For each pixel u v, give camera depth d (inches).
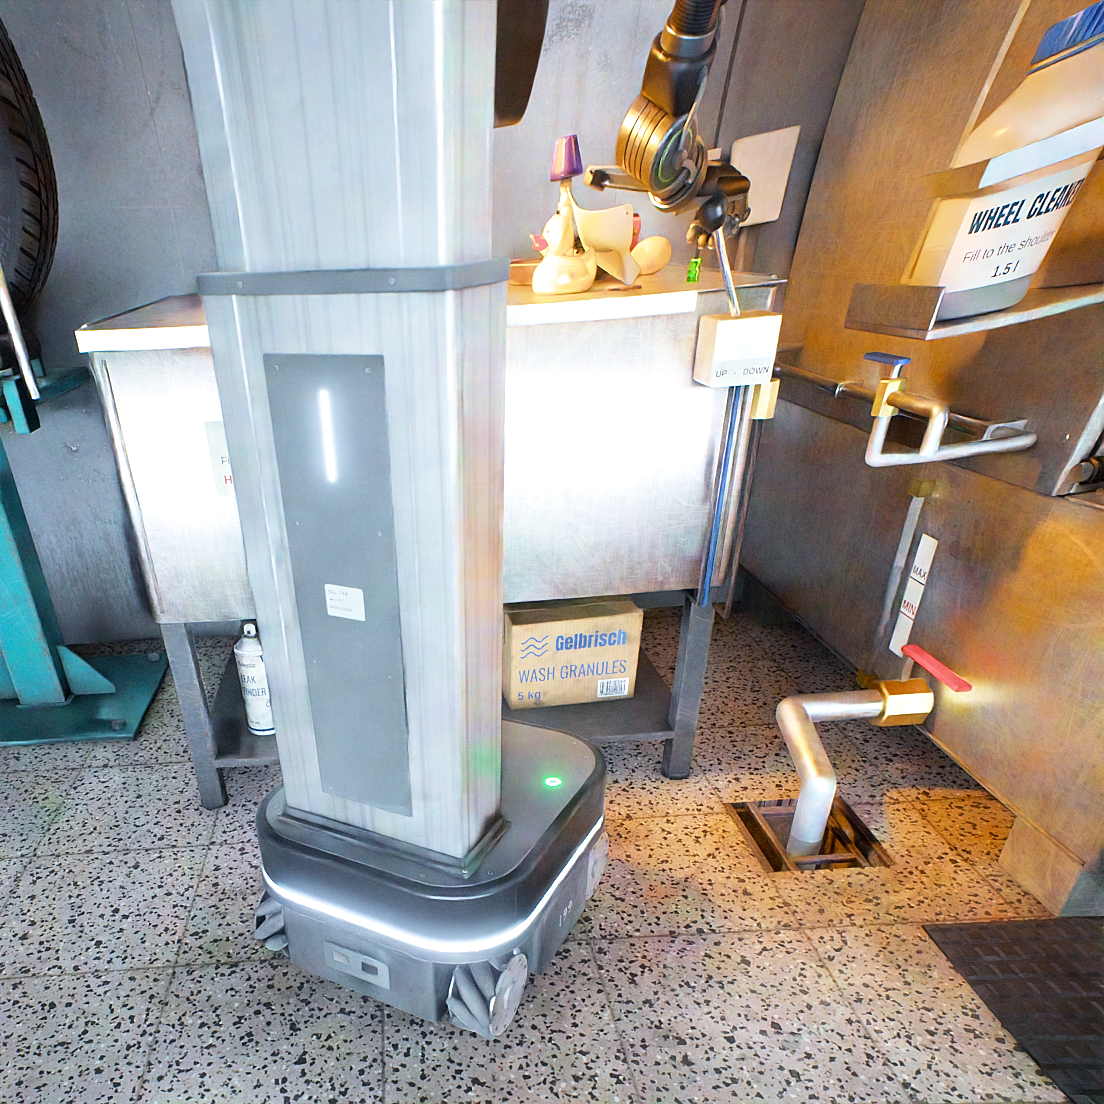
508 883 38.46
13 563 70.53
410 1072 42.03
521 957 42.65
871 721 58.19
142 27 66.06
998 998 44.10
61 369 72.43
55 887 55.95
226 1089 41.85
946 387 54.65
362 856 40.55
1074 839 46.26
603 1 66.19
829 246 68.00
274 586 36.22
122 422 48.07
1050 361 47.46
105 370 46.53
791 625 84.41
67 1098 42.01
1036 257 44.06
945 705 55.66
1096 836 44.97
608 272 51.65
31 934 52.23
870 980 45.62
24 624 73.39
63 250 72.06
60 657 77.04
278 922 46.21
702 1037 42.98
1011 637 49.70
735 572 51.81
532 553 52.81
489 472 31.59
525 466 50.02
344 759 39.24
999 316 43.60
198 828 60.72
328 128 26.76
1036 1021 42.86
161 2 65.55
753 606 85.81
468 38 25.36
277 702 39.73
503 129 68.85
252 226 29.44
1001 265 43.74
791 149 68.71
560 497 51.05
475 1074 41.74
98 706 76.82
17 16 66.16
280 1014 45.63
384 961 42.01
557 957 48.05
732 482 50.85
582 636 61.96
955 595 54.17
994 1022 43.04
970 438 52.58
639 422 48.97
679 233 72.79
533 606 63.59
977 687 52.62
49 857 58.77
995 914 49.34
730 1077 40.96
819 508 70.19
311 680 37.76
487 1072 41.80
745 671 76.68
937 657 56.18
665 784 62.21
